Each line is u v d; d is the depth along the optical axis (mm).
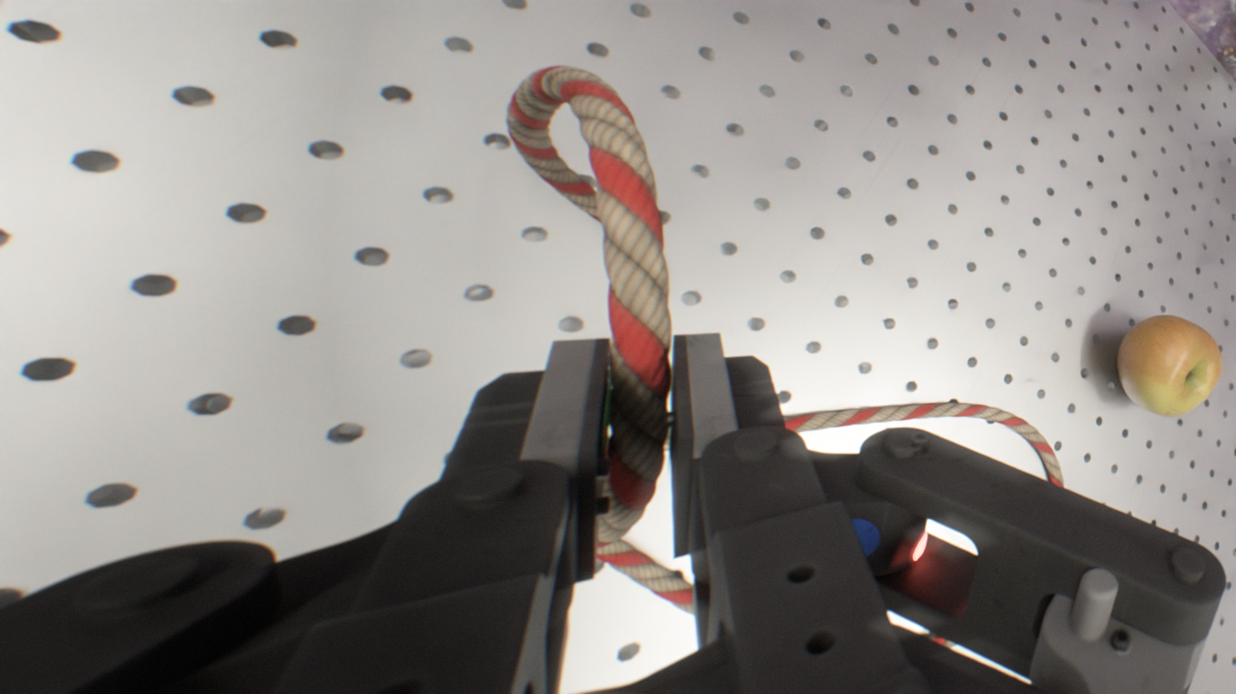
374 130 186
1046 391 356
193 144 163
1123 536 83
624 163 100
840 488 84
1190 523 431
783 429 86
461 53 209
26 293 143
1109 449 385
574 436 76
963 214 332
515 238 204
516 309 202
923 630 284
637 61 236
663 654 216
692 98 248
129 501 149
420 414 184
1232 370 495
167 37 162
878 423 283
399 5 193
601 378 88
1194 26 521
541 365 205
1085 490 366
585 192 198
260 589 51
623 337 95
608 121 104
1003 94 365
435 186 193
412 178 190
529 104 139
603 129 102
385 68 189
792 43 280
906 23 324
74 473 144
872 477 84
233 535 158
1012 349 343
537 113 143
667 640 218
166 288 163
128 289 153
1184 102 501
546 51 217
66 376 145
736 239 252
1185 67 510
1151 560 80
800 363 262
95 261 150
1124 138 440
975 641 85
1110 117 432
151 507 151
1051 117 390
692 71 249
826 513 67
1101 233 417
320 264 175
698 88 250
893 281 298
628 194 98
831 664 52
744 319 250
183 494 154
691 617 223
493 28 208
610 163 99
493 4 209
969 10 362
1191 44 521
